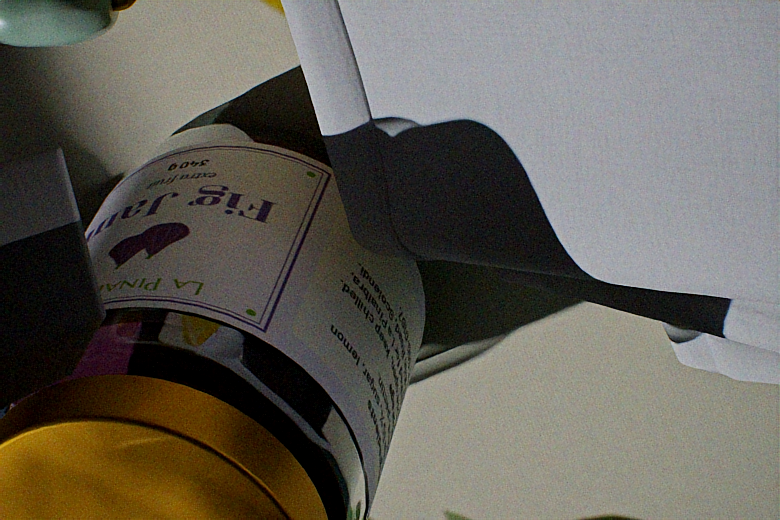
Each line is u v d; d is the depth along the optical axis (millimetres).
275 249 400
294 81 437
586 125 351
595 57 344
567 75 350
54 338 81
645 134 342
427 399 474
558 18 345
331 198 422
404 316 425
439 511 490
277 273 394
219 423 360
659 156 341
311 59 382
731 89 328
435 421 476
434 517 491
